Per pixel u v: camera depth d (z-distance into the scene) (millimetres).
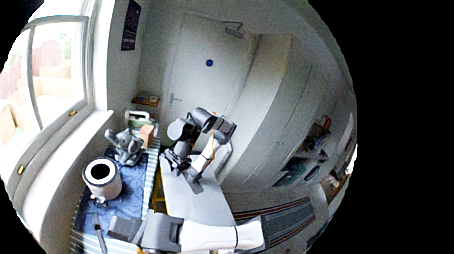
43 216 222
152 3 985
